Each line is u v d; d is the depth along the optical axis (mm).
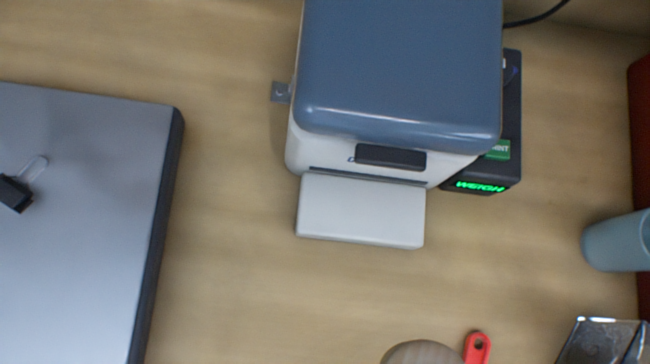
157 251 369
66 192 354
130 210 358
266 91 445
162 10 448
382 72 307
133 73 432
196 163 422
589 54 503
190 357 387
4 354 326
